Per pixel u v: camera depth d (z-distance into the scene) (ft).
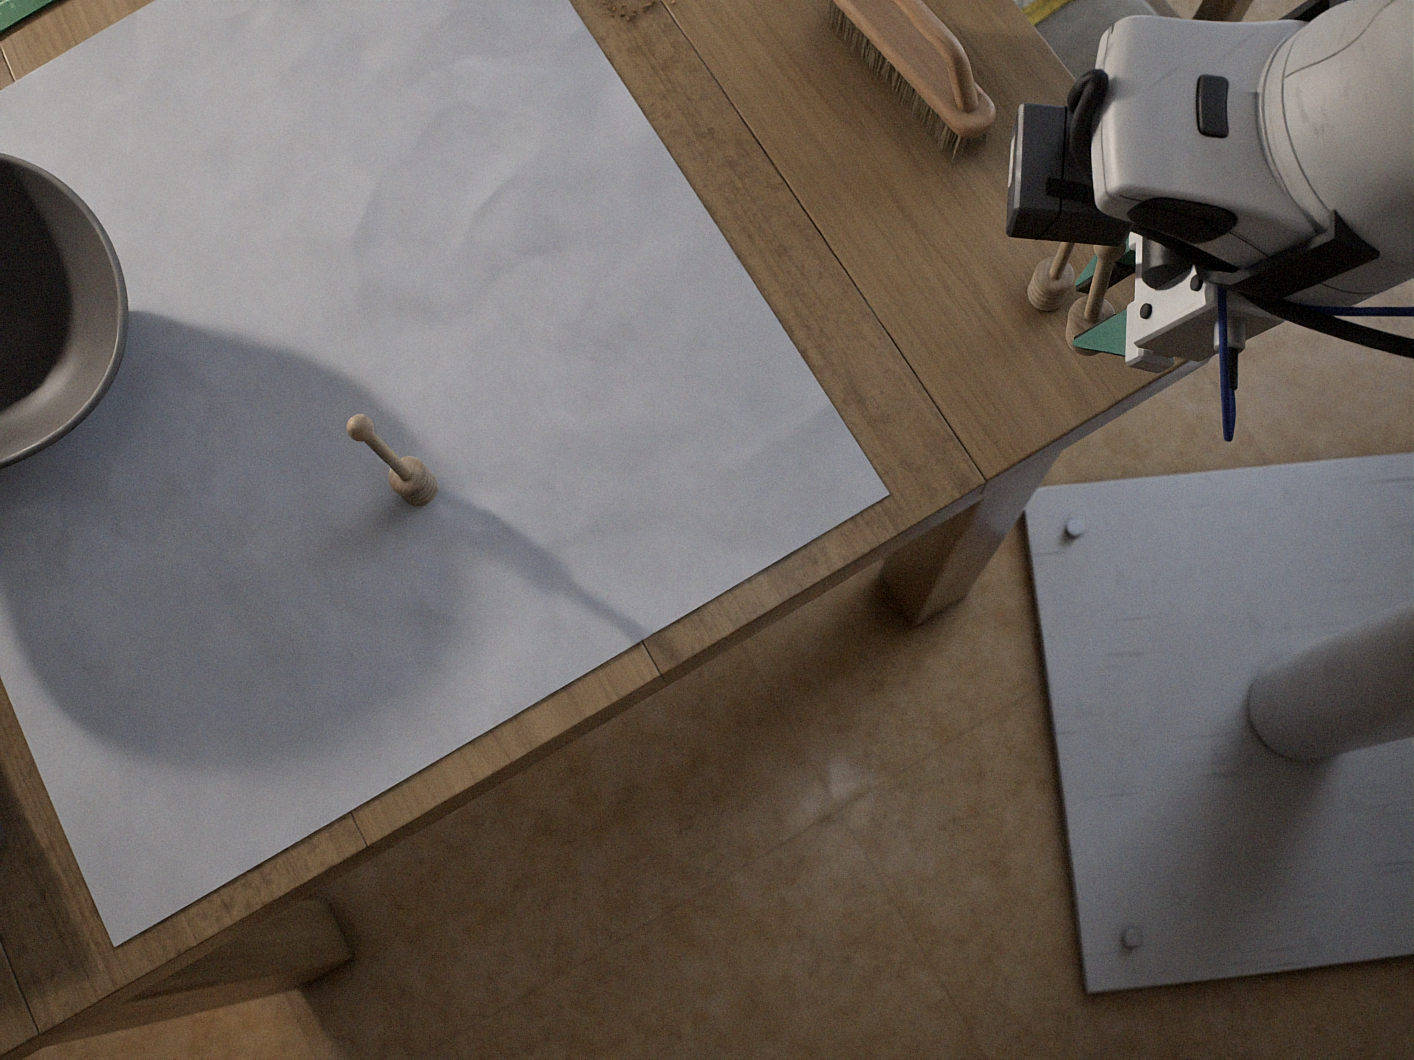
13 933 2.169
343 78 2.537
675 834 4.541
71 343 2.382
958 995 4.342
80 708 2.257
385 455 2.091
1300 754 4.286
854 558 2.233
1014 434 2.267
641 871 4.517
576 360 2.354
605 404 2.329
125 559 2.320
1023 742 4.536
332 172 2.485
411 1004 4.455
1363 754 4.400
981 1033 4.306
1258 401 4.779
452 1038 4.418
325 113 2.520
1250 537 4.616
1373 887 4.288
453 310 2.395
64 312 2.397
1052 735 4.535
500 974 4.461
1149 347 1.671
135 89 2.568
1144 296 1.666
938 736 4.562
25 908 2.178
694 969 4.423
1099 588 4.609
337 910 4.552
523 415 2.335
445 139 2.485
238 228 2.470
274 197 2.481
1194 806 4.401
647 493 2.283
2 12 2.638
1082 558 4.640
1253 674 4.496
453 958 4.485
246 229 2.468
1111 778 4.445
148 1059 4.462
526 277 2.401
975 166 2.398
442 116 2.499
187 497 2.341
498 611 2.249
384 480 2.323
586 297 2.383
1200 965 4.270
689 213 2.410
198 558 2.311
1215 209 1.324
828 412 2.297
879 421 2.290
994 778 4.513
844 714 4.603
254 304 2.427
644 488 2.286
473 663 2.230
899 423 2.286
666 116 2.467
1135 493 4.685
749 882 4.483
